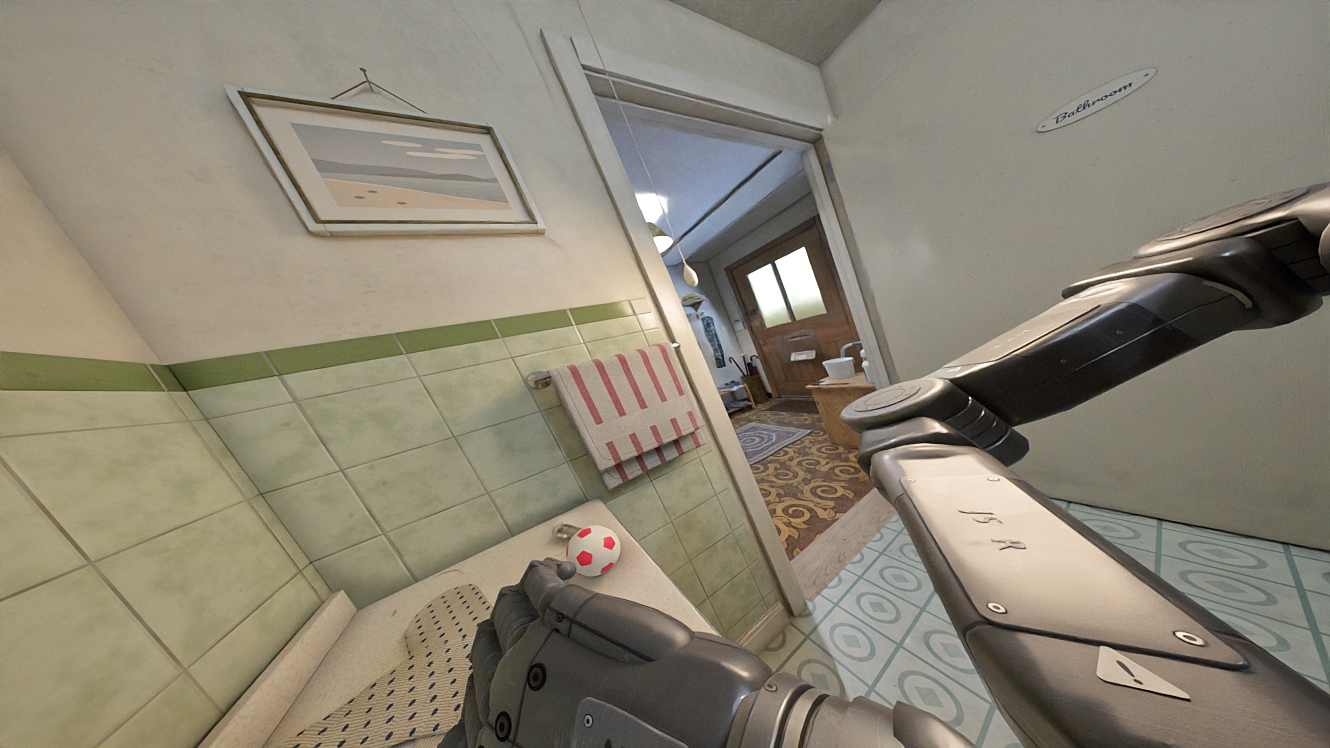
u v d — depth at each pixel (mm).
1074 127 684
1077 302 255
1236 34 526
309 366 410
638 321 660
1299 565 654
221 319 379
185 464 319
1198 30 548
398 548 441
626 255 663
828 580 910
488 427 507
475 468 494
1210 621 70
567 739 87
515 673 102
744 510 779
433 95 507
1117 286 236
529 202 550
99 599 221
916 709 69
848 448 1727
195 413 356
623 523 611
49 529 216
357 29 464
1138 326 214
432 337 478
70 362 274
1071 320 230
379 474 437
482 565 432
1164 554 745
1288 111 521
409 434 456
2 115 317
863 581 878
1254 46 520
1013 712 75
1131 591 79
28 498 214
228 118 393
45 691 184
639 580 324
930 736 63
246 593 311
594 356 606
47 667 189
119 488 261
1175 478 782
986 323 941
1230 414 684
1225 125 563
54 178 329
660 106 783
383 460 440
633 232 656
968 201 860
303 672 301
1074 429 888
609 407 523
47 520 217
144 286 353
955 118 814
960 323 990
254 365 386
